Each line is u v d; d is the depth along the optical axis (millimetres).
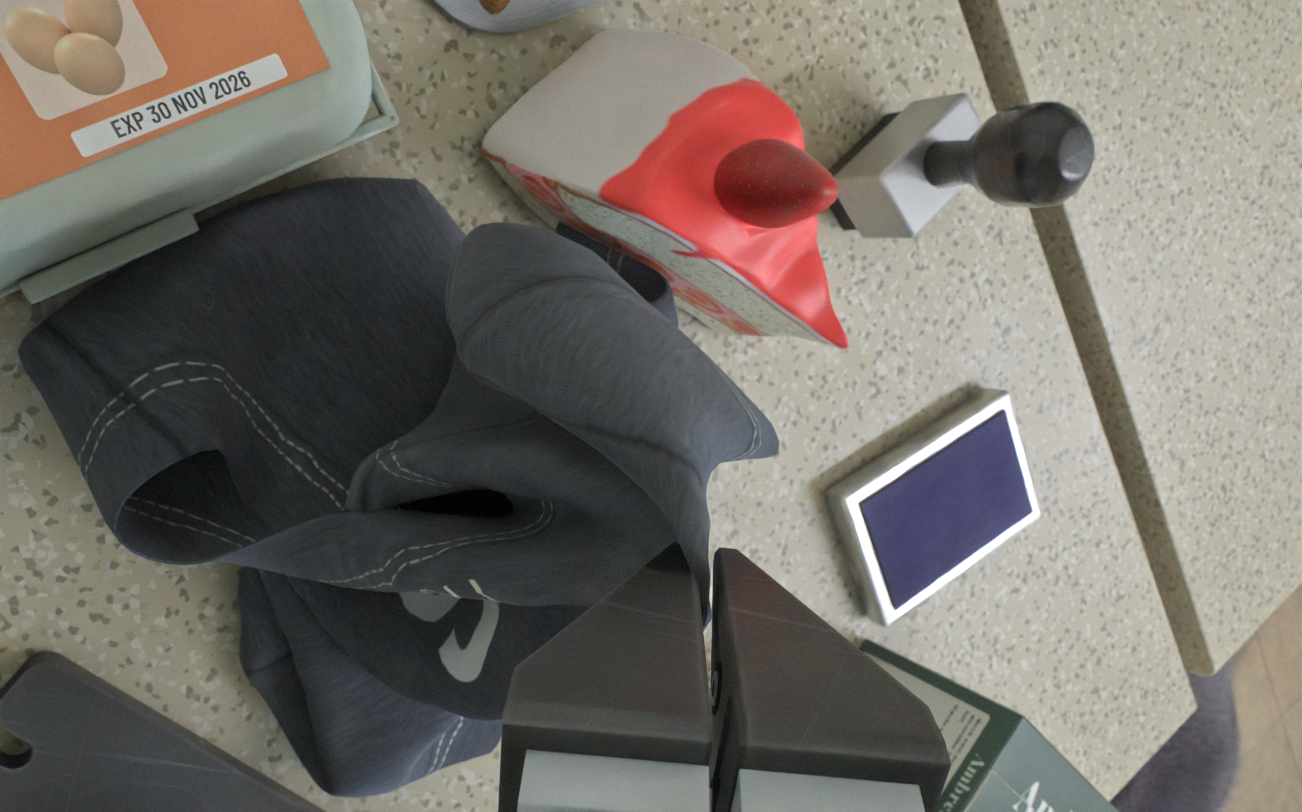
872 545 404
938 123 358
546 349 202
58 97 212
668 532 191
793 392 392
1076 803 372
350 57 239
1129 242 467
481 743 347
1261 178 505
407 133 315
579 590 204
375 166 311
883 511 403
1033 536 463
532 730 130
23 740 287
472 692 267
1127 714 509
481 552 232
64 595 287
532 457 213
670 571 177
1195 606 523
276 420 291
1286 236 520
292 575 270
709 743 131
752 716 136
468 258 228
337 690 301
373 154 311
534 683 138
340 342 297
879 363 410
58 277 242
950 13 404
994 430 425
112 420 253
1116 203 460
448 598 292
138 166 221
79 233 229
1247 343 516
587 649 148
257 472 284
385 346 299
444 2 310
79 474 285
